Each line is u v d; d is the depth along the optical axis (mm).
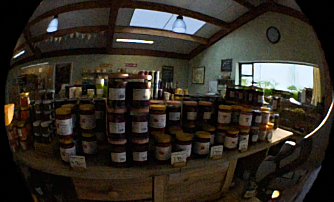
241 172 1015
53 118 572
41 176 612
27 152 404
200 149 659
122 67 6852
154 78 2733
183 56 7731
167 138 600
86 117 545
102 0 3192
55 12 2633
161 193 585
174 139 696
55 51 5383
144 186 552
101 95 2421
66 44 5191
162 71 7527
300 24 1926
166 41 6353
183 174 606
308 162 157
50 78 5554
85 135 555
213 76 6096
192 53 7343
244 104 859
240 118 769
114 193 476
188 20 4747
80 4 2954
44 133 465
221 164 676
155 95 2761
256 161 951
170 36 5513
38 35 3454
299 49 2354
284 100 3114
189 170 598
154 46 6785
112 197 474
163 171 556
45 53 5135
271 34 3214
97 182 482
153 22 4827
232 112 829
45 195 450
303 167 172
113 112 503
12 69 3823
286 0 1661
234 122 823
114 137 513
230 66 5116
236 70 4907
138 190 546
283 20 2585
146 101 538
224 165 682
